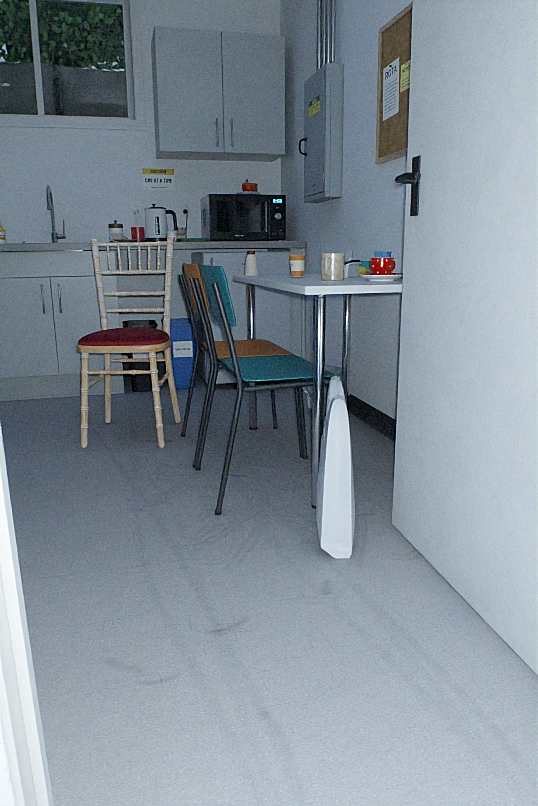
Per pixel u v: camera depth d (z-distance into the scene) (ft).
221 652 4.155
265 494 6.904
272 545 5.691
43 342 11.245
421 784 3.076
